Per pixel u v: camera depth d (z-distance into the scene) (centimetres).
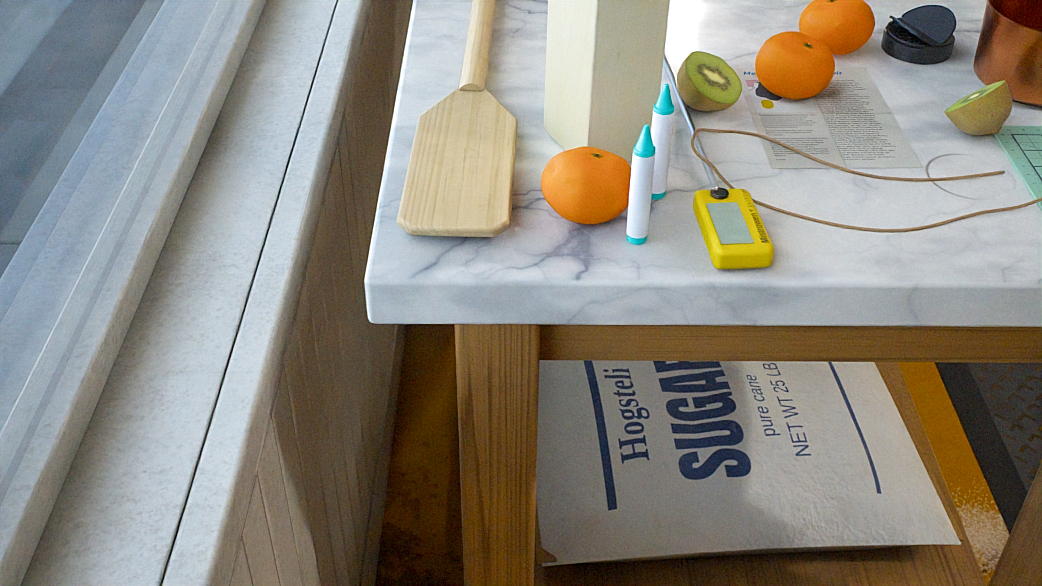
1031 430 183.4
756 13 114.8
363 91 148.5
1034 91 97.9
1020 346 94.7
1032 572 111.4
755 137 95.3
